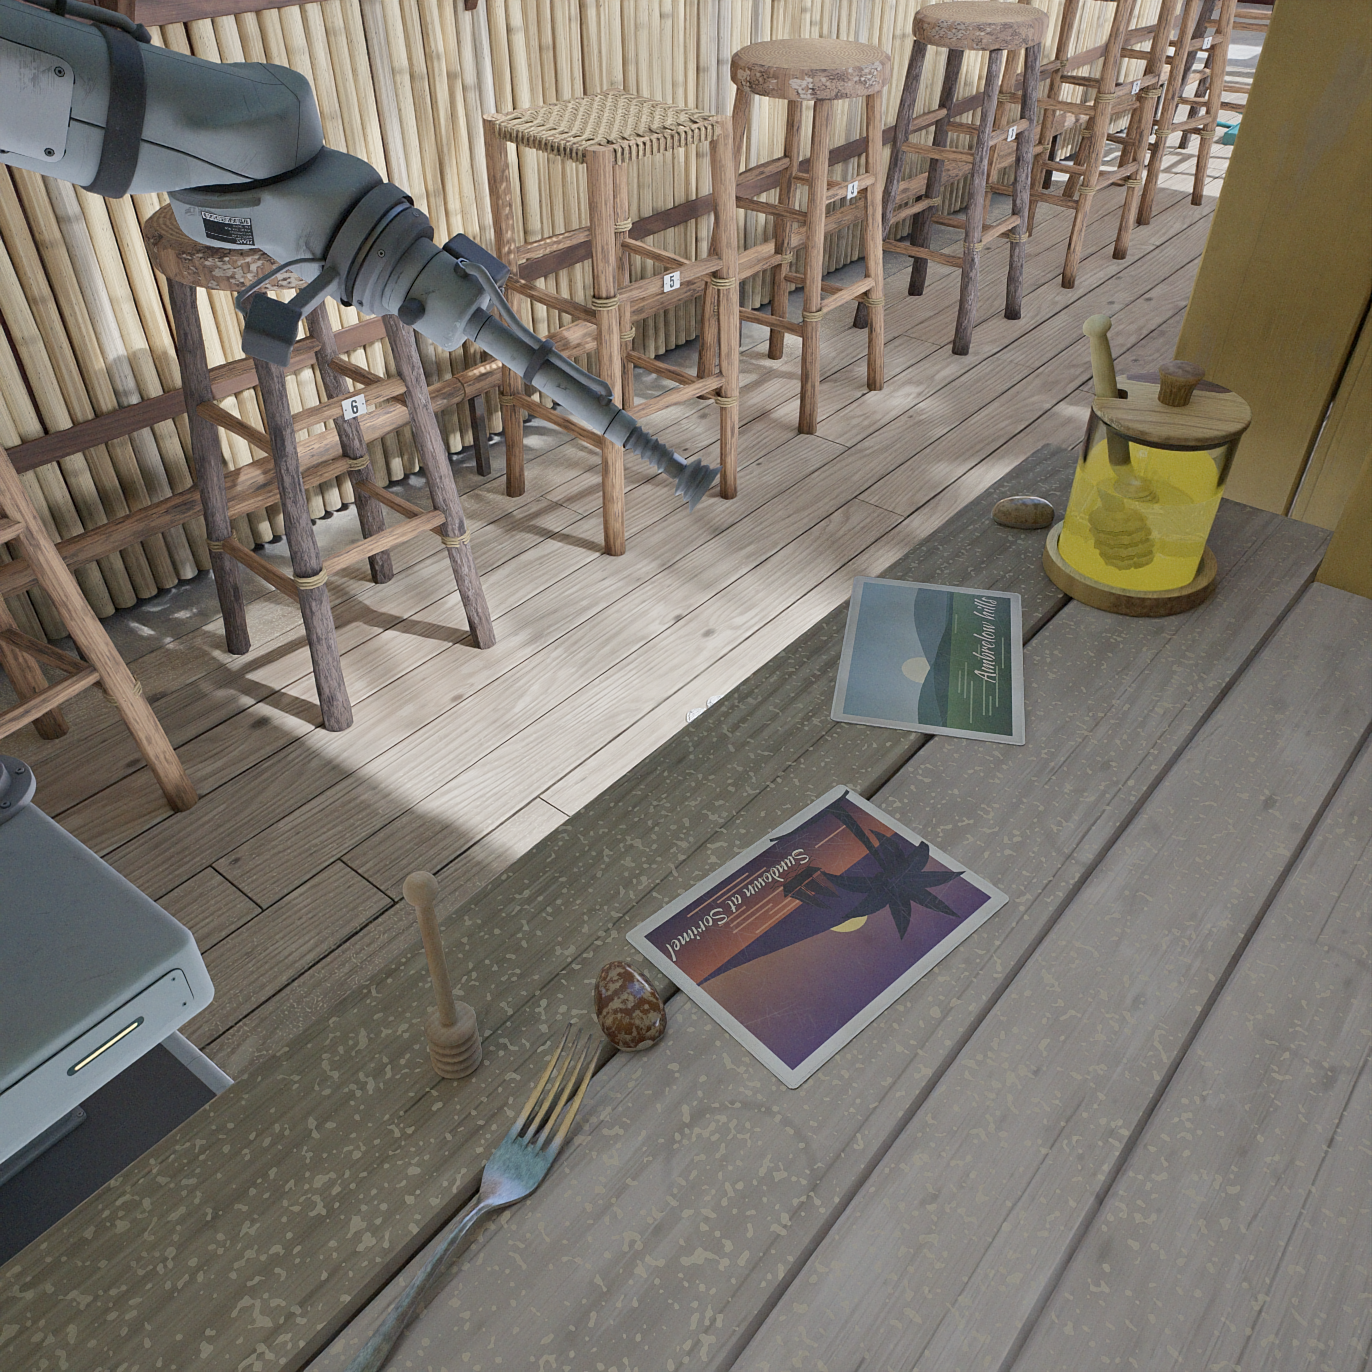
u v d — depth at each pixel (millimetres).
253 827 1856
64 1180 1128
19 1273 413
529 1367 387
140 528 2111
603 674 2162
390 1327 390
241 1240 420
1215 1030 488
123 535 2092
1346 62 707
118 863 1798
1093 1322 399
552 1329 396
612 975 490
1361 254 747
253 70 626
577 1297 404
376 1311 401
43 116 549
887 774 612
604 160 2022
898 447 2867
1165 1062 476
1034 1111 459
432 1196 432
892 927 528
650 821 582
